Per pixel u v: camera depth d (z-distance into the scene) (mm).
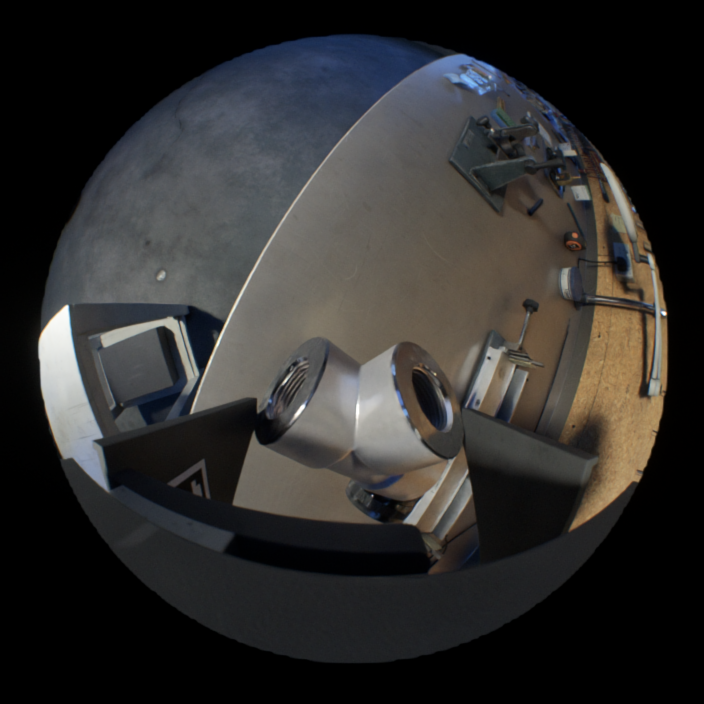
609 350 519
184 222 918
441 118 345
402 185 336
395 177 330
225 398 286
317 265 308
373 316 348
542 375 570
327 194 297
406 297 364
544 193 507
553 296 551
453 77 318
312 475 347
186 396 650
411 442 75
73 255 629
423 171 346
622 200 181
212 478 66
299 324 310
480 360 442
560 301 574
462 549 582
